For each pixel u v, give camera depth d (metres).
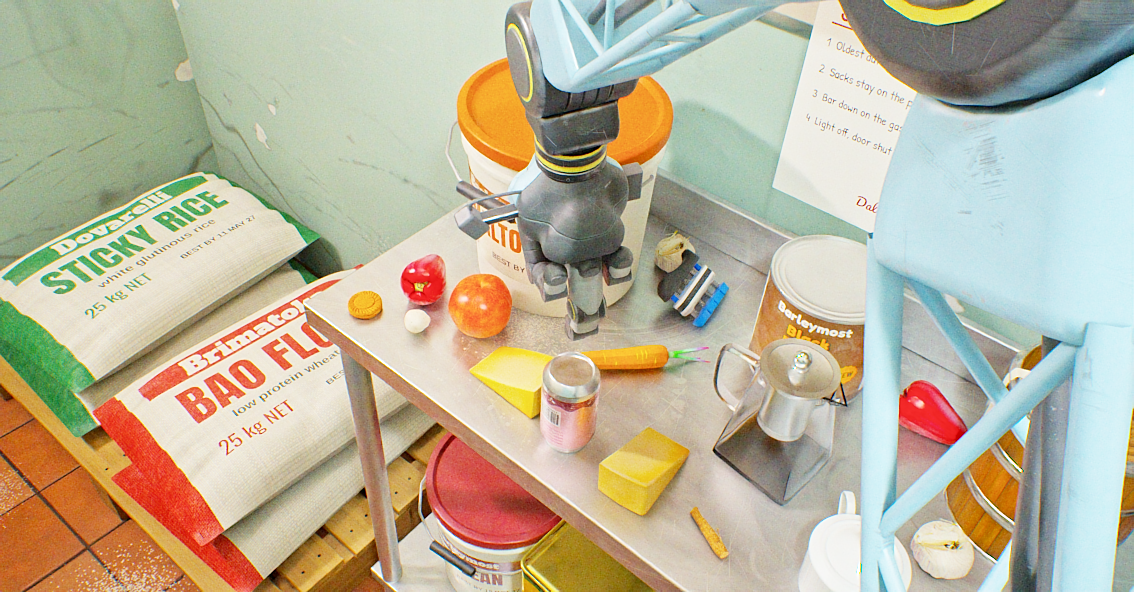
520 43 0.601
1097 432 0.191
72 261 1.906
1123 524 0.848
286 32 1.831
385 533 1.494
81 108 2.042
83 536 1.866
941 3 0.191
